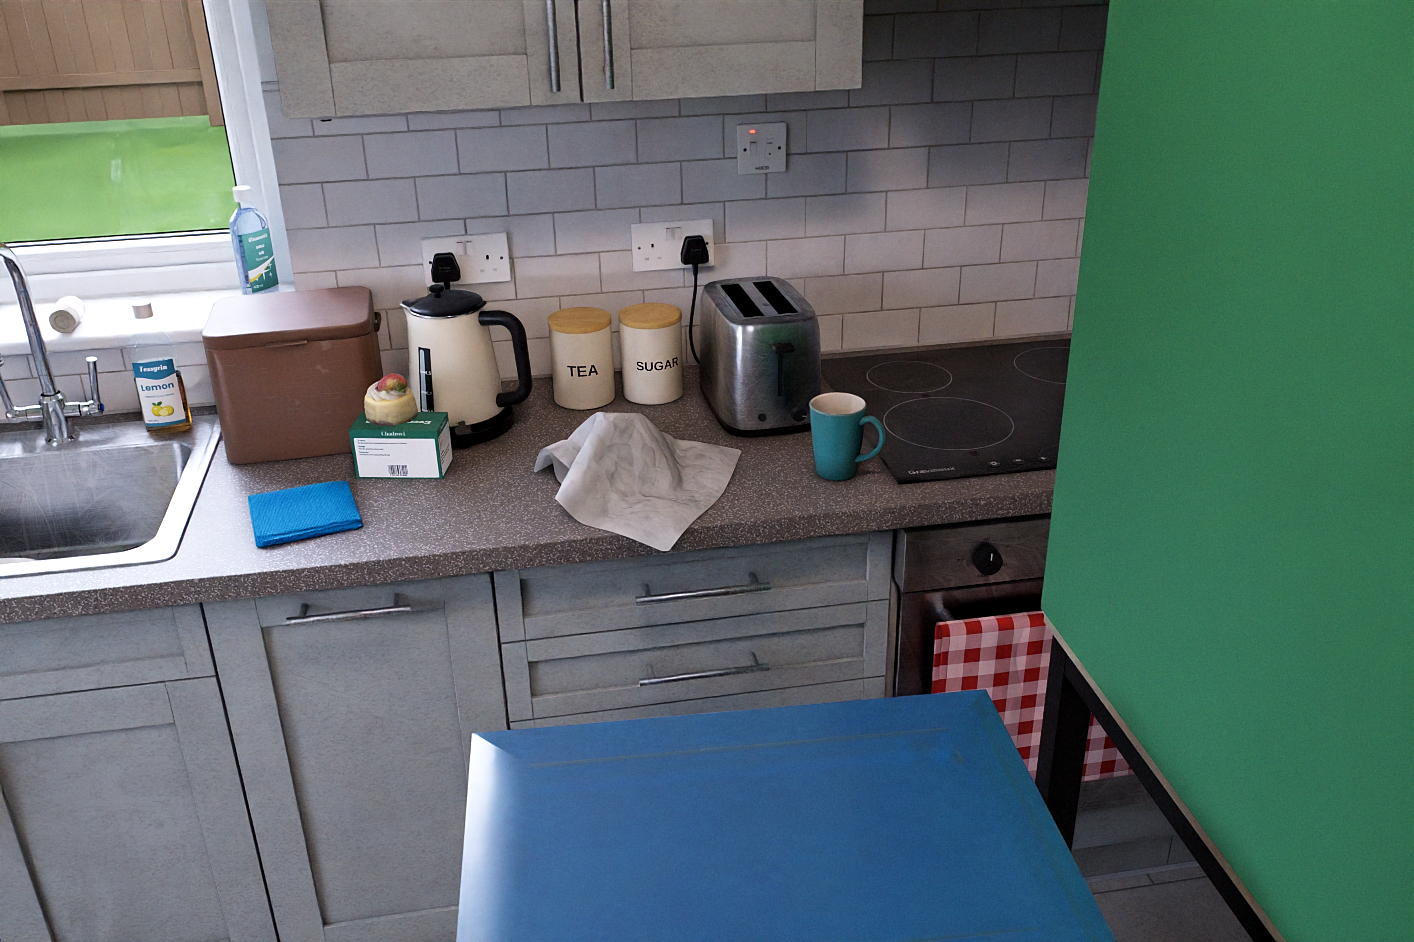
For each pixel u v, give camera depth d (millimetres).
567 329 2141
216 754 1902
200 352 2216
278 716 1893
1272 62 1064
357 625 1858
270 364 1979
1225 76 1134
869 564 1959
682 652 1979
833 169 2271
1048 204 2373
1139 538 1374
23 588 1715
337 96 1762
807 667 2024
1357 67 960
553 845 1204
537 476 1984
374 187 2146
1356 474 1004
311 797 1976
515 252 2236
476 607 1871
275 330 1963
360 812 2004
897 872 1164
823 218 2308
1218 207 1164
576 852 1195
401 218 2176
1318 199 1020
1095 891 2422
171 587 1728
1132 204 1323
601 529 1830
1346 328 1000
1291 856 1142
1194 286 1218
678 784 1277
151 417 2124
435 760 1986
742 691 2023
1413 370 930
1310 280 1040
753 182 2256
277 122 2074
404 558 1771
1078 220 2398
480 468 2013
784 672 2021
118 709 1841
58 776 1881
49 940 1997
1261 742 1174
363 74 1755
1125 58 1310
